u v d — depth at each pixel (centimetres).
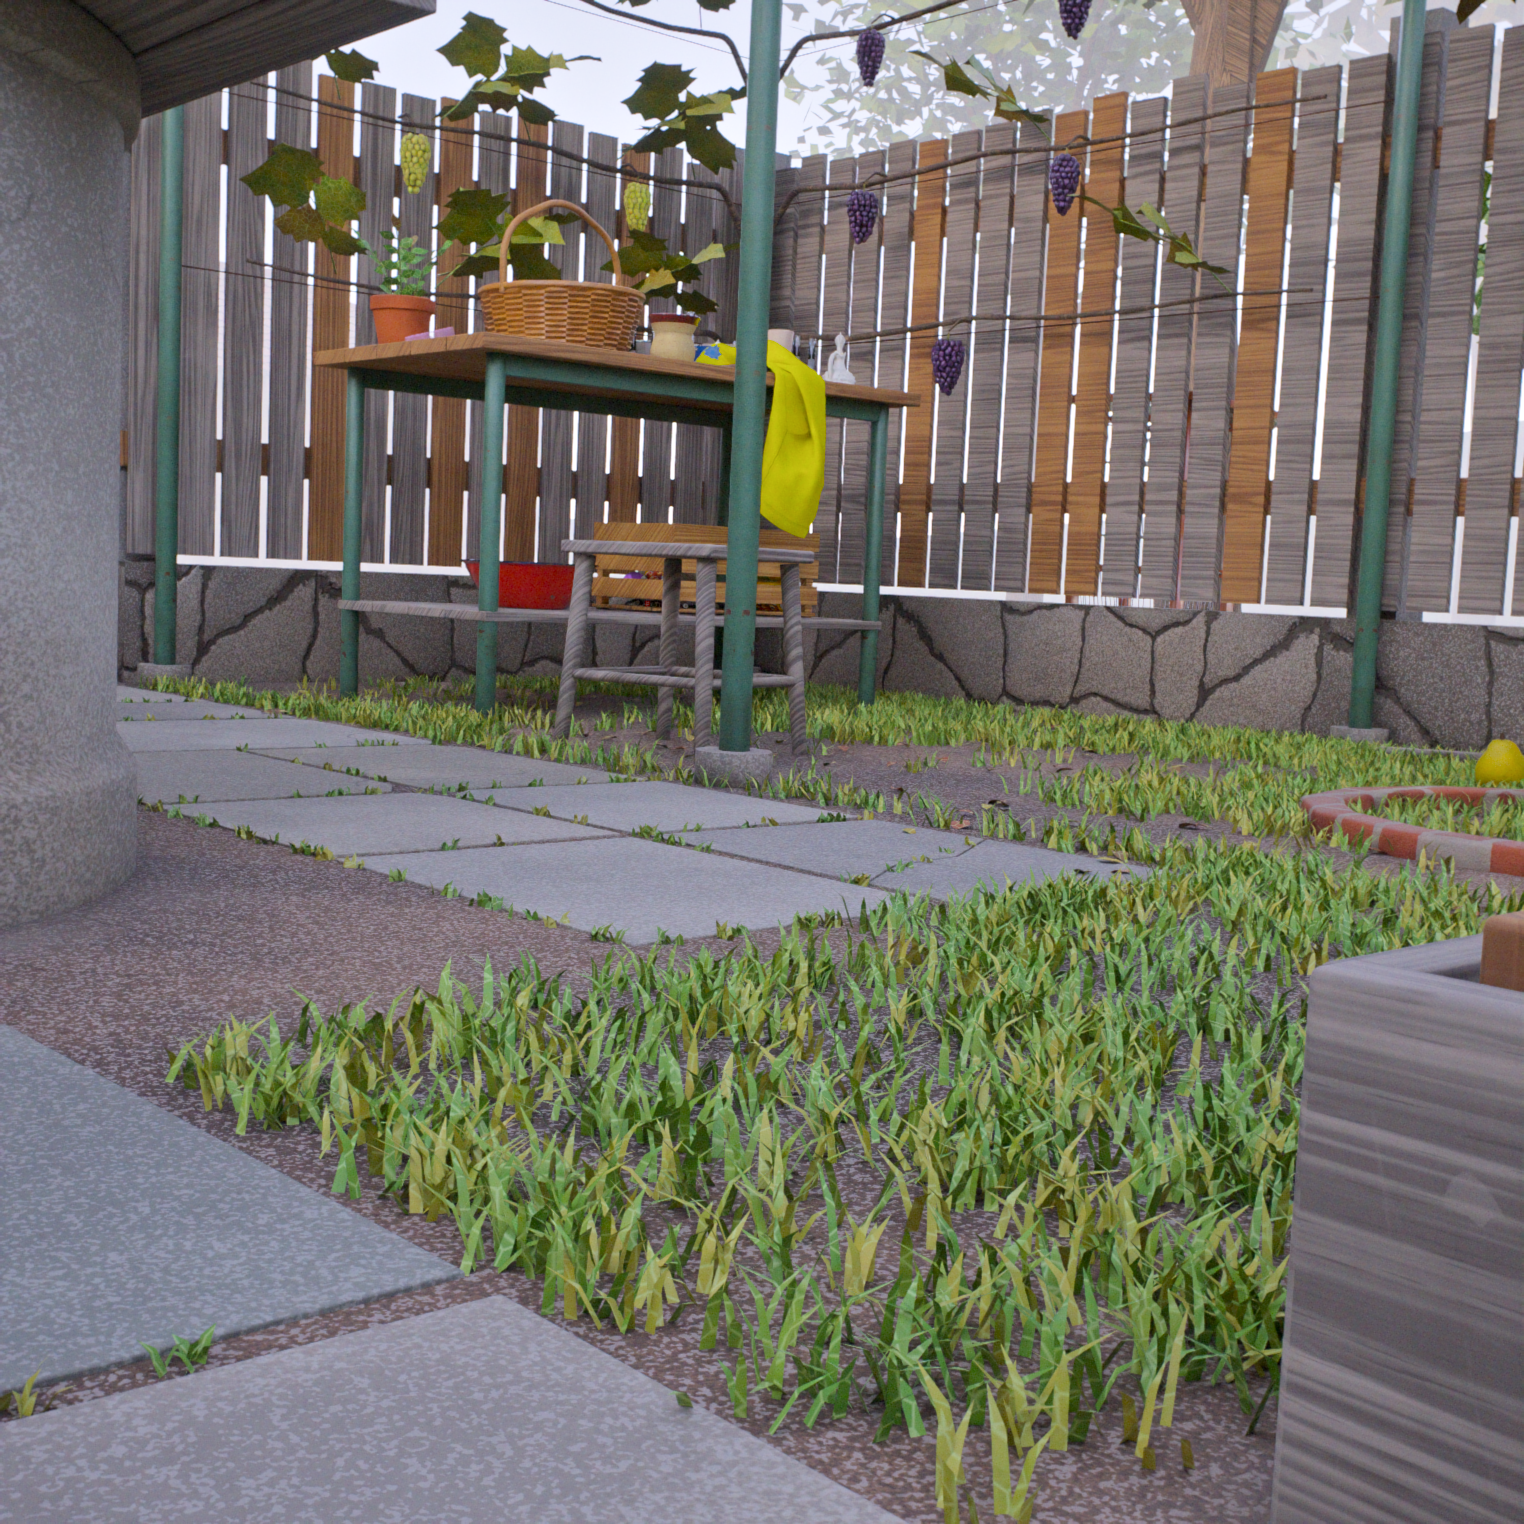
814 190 513.7
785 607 332.7
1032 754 357.0
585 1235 81.3
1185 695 438.4
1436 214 388.7
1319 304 409.5
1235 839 244.7
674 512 541.1
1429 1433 55.2
